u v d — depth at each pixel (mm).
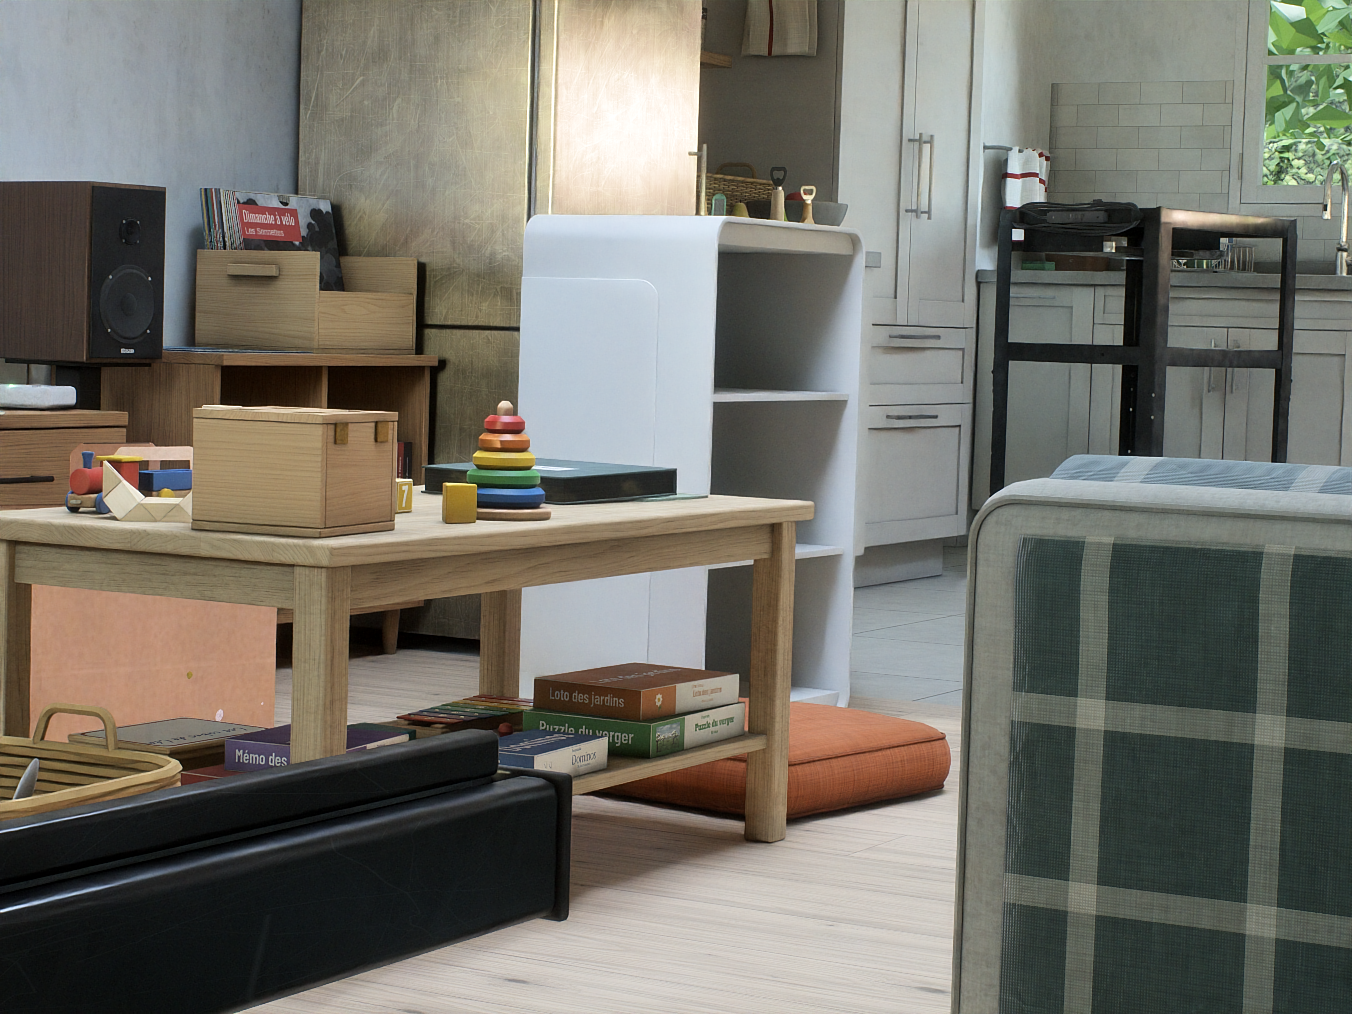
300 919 1068
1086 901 1965
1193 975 1927
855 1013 2879
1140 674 1940
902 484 7686
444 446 5829
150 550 2990
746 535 3722
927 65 7652
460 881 1163
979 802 2010
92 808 1003
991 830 2003
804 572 5011
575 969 3036
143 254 5050
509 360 5741
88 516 3139
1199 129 9429
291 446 2940
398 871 1123
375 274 5832
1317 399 8666
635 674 3736
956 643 6337
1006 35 9325
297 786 1096
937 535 7890
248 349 5476
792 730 4091
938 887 3546
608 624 4617
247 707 4496
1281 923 1895
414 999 2880
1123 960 1952
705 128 7410
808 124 7259
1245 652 1902
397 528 3104
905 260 7601
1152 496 1956
